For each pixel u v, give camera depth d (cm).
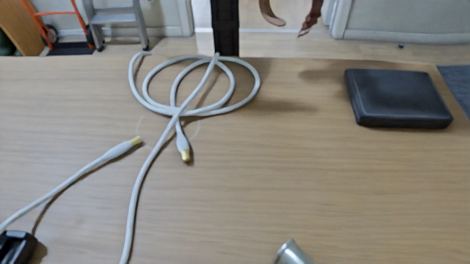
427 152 30.4
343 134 32.5
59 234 26.2
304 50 187.2
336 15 188.0
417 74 36.0
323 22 208.3
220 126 34.0
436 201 26.8
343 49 186.5
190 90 38.3
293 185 28.7
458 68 169.7
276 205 27.4
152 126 34.4
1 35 193.0
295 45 191.1
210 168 30.3
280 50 188.2
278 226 26.1
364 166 29.7
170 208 27.6
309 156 30.8
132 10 180.6
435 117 31.2
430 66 39.7
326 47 188.4
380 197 27.4
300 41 193.8
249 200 27.8
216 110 35.0
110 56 43.9
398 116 31.5
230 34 63.6
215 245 25.2
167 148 32.2
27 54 187.0
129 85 39.4
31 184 29.8
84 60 43.7
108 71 41.6
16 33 177.4
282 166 30.1
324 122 33.8
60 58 44.5
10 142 33.8
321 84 37.9
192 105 36.4
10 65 44.2
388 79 35.5
